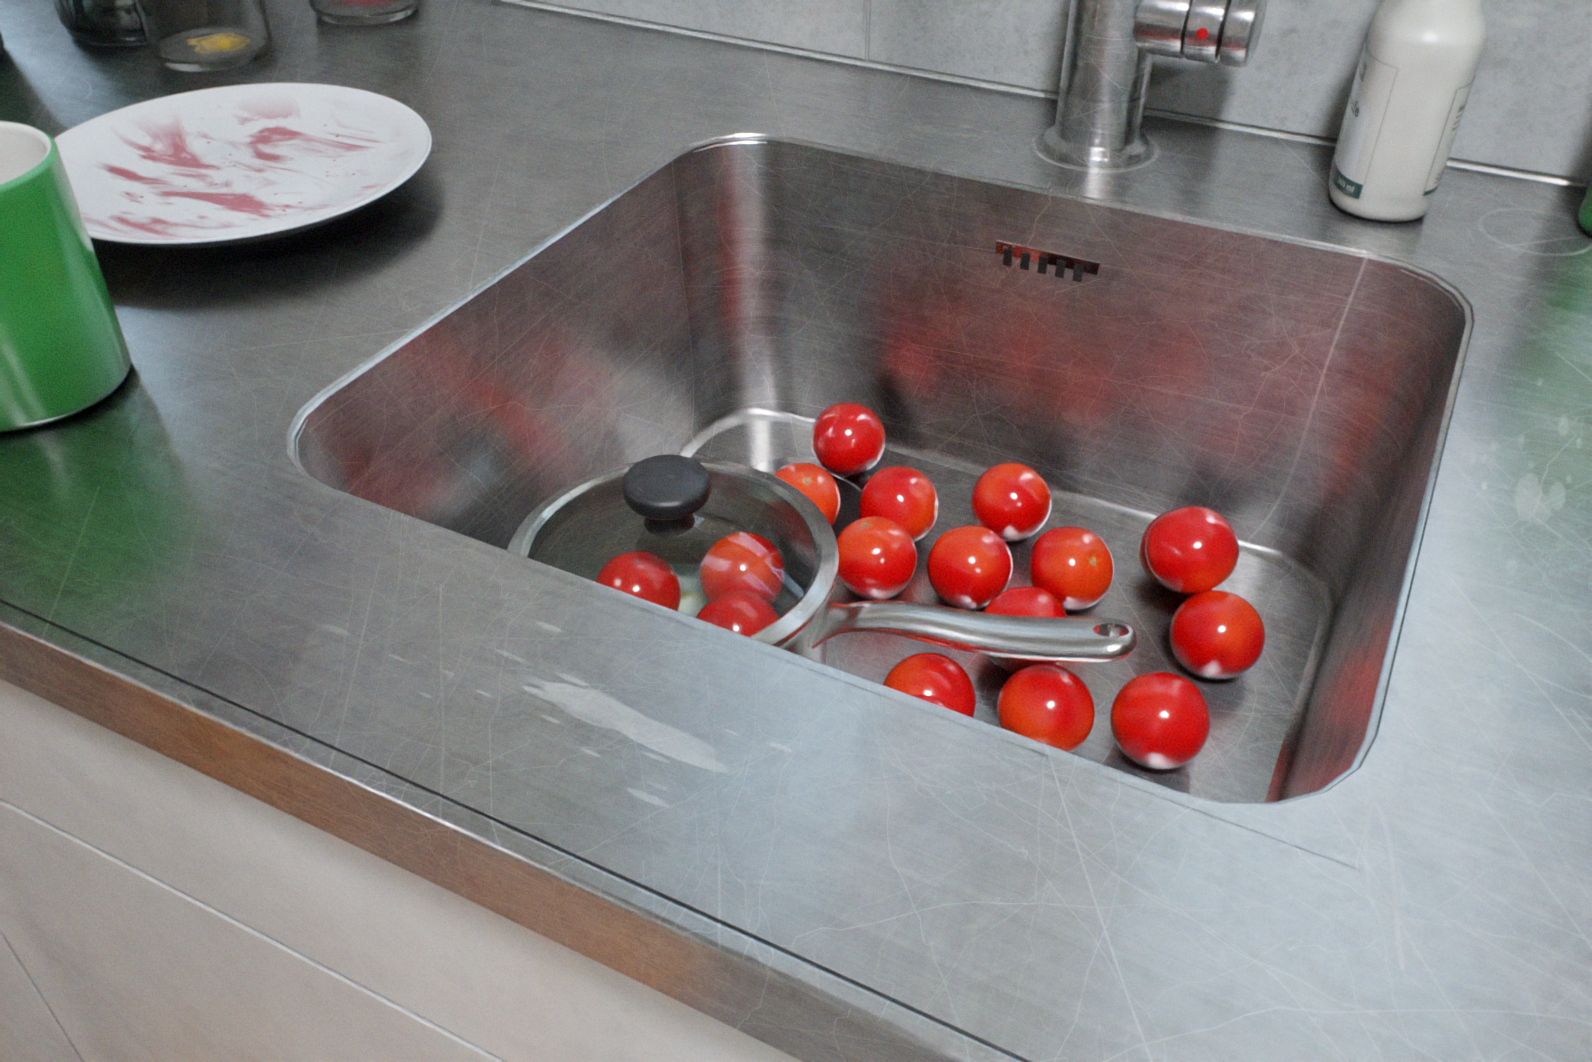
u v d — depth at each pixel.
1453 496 0.488
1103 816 0.371
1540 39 0.668
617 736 0.395
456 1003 0.524
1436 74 0.614
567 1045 0.497
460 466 0.631
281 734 0.396
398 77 0.826
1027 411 0.770
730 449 0.823
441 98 0.799
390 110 0.736
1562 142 0.689
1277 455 0.712
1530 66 0.676
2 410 0.510
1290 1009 0.325
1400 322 0.642
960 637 0.600
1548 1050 0.318
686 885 0.353
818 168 0.752
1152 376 0.722
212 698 0.408
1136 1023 0.322
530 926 0.381
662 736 0.395
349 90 0.753
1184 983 0.331
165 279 0.619
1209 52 0.669
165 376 0.553
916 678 0.607
